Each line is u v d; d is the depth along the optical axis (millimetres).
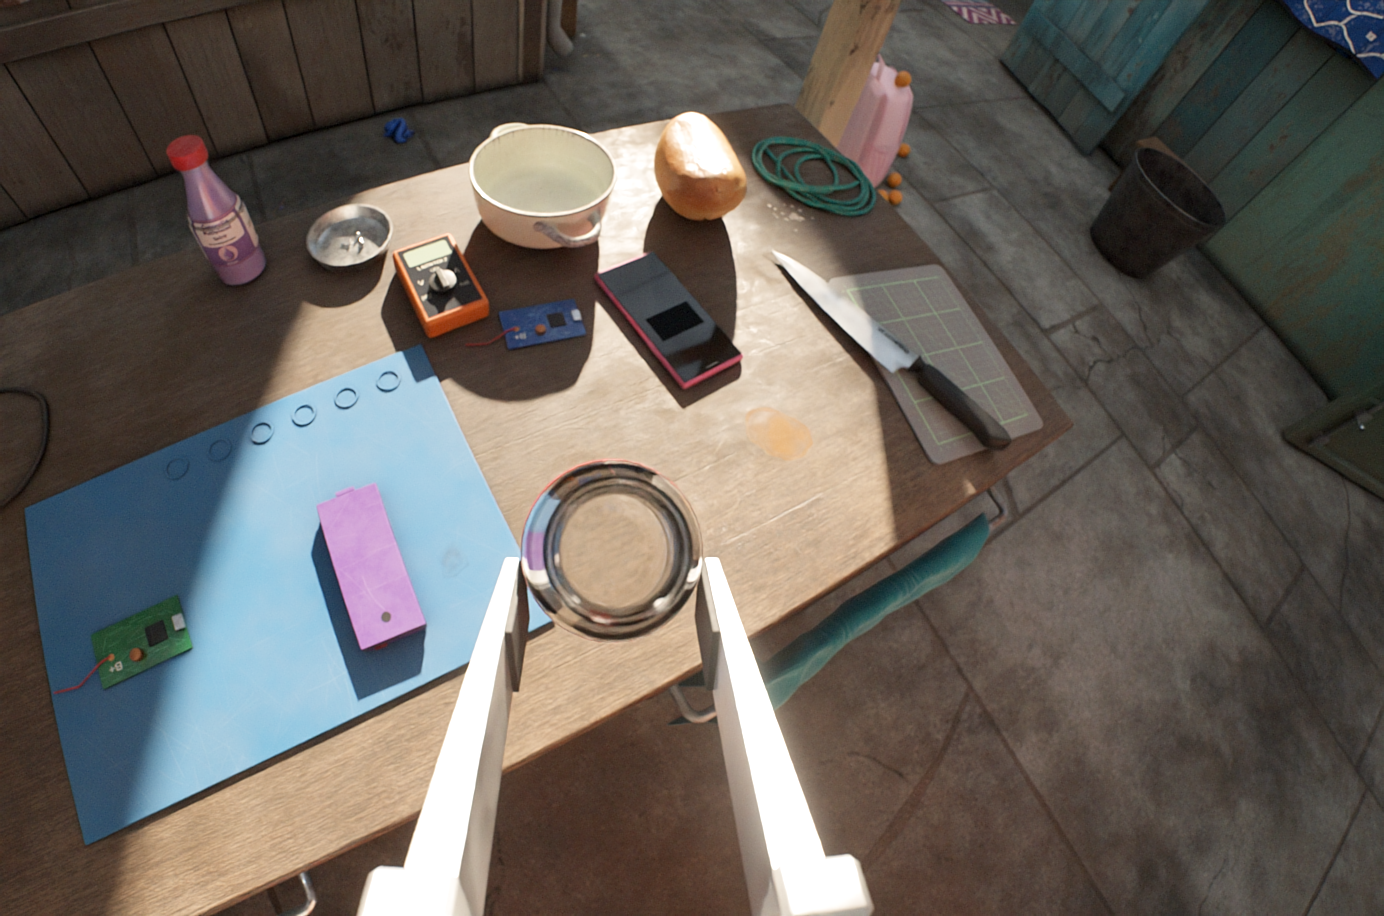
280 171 1662
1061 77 2596
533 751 428
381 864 965
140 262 1431
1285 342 2292
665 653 480
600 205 611
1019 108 2712
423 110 1888
